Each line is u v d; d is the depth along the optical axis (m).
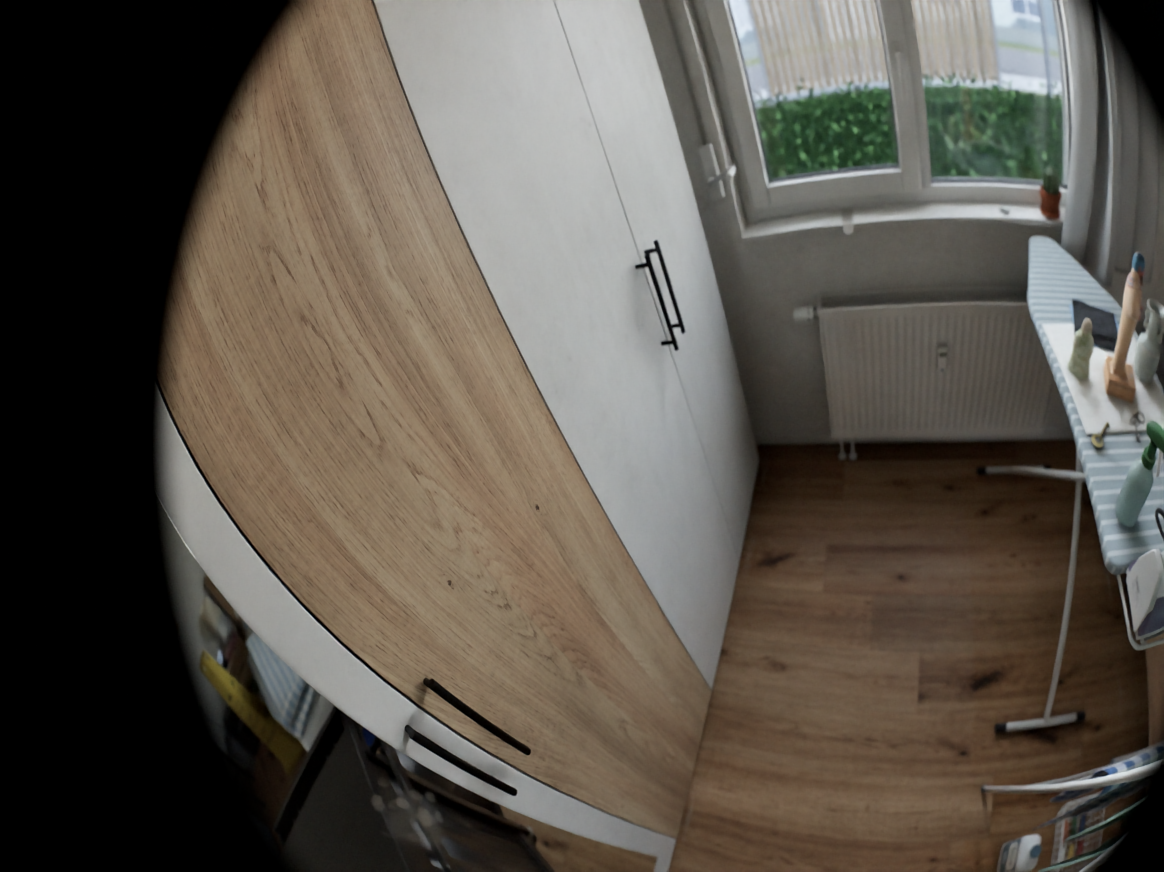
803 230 1.496
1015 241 1.251
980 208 1.271
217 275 0.234
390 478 0.475
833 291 1.639
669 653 1.193
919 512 1.724
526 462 0.714
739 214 1.581
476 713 0.531
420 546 0.514
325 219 0.366
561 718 0.761
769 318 1.801
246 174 0.245
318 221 0.357
